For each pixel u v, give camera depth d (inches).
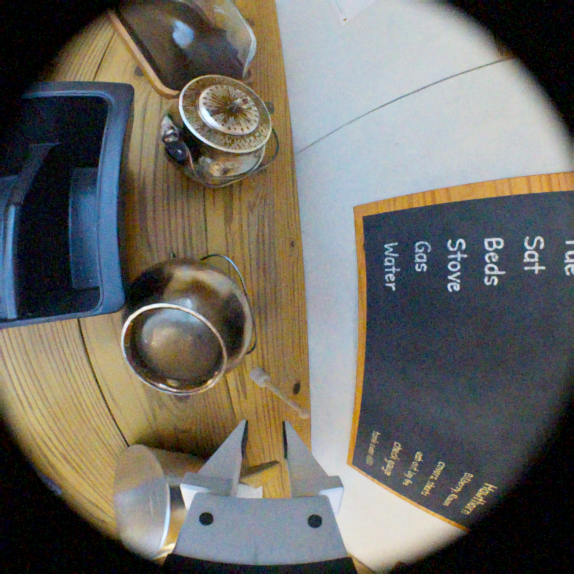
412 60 4.79
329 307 11.10
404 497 6.37
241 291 6.25
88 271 5.46
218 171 6.39
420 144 5.88
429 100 5.00
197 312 4.83
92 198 5.36
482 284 4.74
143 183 6.66
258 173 10.05
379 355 8.29
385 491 7.77
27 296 2.57
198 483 2.48
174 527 2.83
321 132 9.73
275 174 10.74
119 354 6.21
